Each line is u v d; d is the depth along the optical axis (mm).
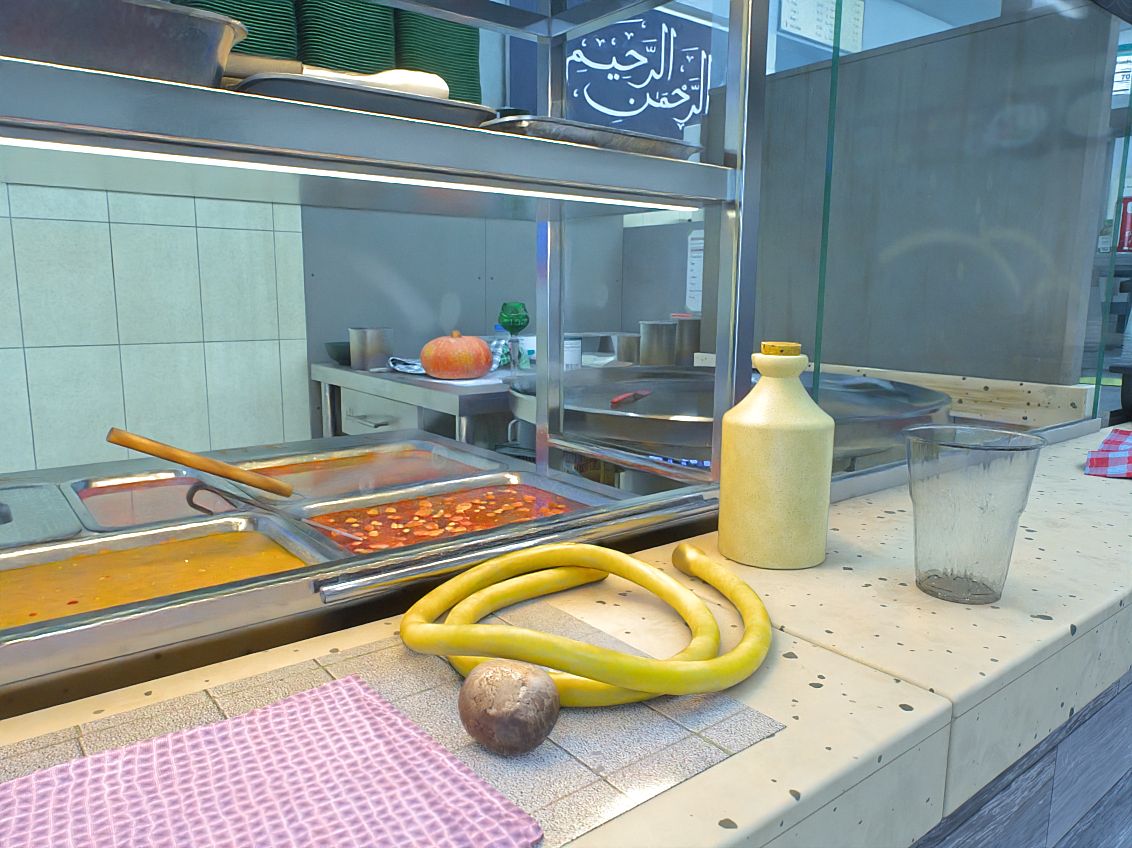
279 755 362
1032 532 745
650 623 533
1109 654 593
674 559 624
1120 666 614
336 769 352
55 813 321
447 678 454
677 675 411
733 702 430
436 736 395
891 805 407
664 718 414
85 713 415
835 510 813
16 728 400
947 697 443
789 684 452
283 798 332
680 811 341
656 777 364
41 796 330
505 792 352
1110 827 1147
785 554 634
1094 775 1068
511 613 545
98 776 344
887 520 779
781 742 394
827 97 1668
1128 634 615
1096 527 763
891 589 598
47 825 313
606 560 578
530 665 399
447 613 546
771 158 1791
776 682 454
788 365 633
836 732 404
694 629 495
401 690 440
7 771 363
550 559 585
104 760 352
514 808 334
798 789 357
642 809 342
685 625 531
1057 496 878
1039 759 933
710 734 399
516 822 325
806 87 1705
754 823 335
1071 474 986
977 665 478
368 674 458
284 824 316
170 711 416
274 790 337
